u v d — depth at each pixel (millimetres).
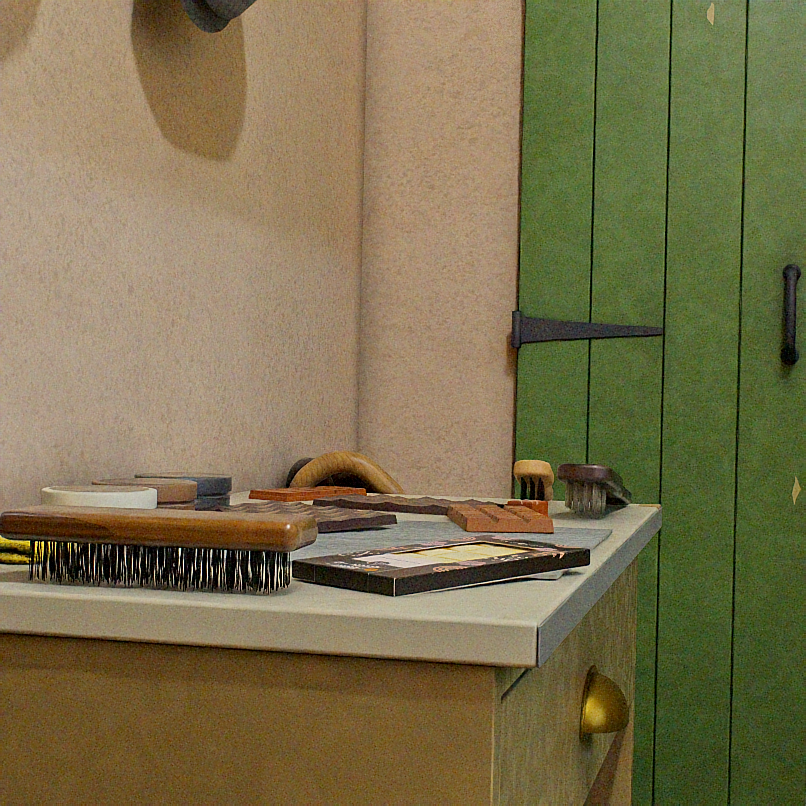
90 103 1126
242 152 1447
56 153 1075
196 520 741
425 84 1852
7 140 1006
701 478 1745
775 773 1724
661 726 1756
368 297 1870
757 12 1728
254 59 1474
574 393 1781
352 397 1845
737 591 1735
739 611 1734
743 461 1733
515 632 678
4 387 1010
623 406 1767
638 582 1763
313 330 1683
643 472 1761
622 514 1286
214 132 1374
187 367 1324
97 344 1147
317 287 1694
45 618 736
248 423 1481
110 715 732
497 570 800
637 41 1762
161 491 1056
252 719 714
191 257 1327
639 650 1763
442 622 687
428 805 692
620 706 1027
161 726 725
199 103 1337
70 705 737
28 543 843
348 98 1797
